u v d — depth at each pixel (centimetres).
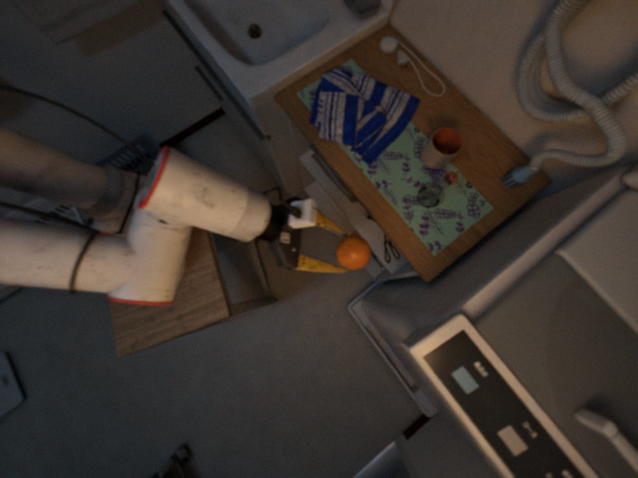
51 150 42.5
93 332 136.7
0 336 136.7
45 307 140.0
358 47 80.0
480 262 54.1
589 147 58.3
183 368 132.1
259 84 72.4
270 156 108.6
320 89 73.3
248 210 33.2
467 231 65.8
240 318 137.5
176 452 116.0
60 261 29.3
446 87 76.1
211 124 165.7
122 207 52.3
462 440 99.0
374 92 74.6
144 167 145.1
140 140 132.1
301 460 122.1
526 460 36.8
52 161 42.0
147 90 126.3
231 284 141.7
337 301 139.0
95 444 124.6
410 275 80.0
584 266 41.4
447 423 111.3
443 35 70.7
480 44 64.3
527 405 37.4
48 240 29.3
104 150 137.6
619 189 47.0
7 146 37.1
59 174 42.9
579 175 63.5
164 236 35.1
